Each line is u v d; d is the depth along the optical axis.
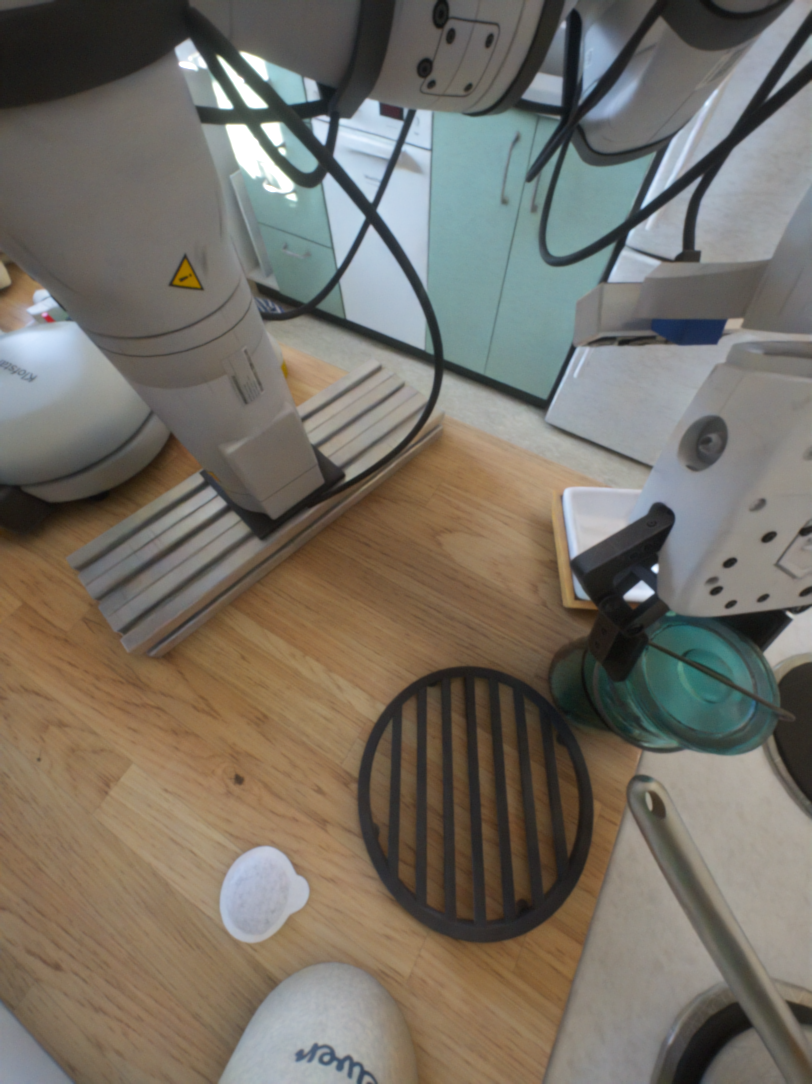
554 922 0.254
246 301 0.201
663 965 0.251
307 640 0.332
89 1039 0.230
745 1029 0.228
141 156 0.131
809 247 0.107
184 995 0.239
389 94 0.190
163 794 0.284
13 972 0.243
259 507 0.324
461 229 1.167
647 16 0.195
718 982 0.248
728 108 0.716
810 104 0.669
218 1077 0.224
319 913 0.255
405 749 0.297
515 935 0.237
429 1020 0.234
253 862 0.261
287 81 1.085
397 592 0.351
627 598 0.298
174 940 0.249
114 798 0.282
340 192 1.269
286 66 0.180
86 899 0.258
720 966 0.183
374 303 1.571
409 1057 0.214
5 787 0.285
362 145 1.101
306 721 0.305
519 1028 0.233
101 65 0.111
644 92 0.238
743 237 0.842
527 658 0.326
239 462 0.257
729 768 0.299
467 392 1.679
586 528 0.351
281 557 0.356
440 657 0.326
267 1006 0.223
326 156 0.146
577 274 1.106
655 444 1.376
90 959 0.245
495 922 0.243
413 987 0.240
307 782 0.287
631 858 0.275
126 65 0.115
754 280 0.137
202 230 0.158
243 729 0.302
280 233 1.523
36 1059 0.222
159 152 0.134
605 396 1.324
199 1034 0.231
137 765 0.291
